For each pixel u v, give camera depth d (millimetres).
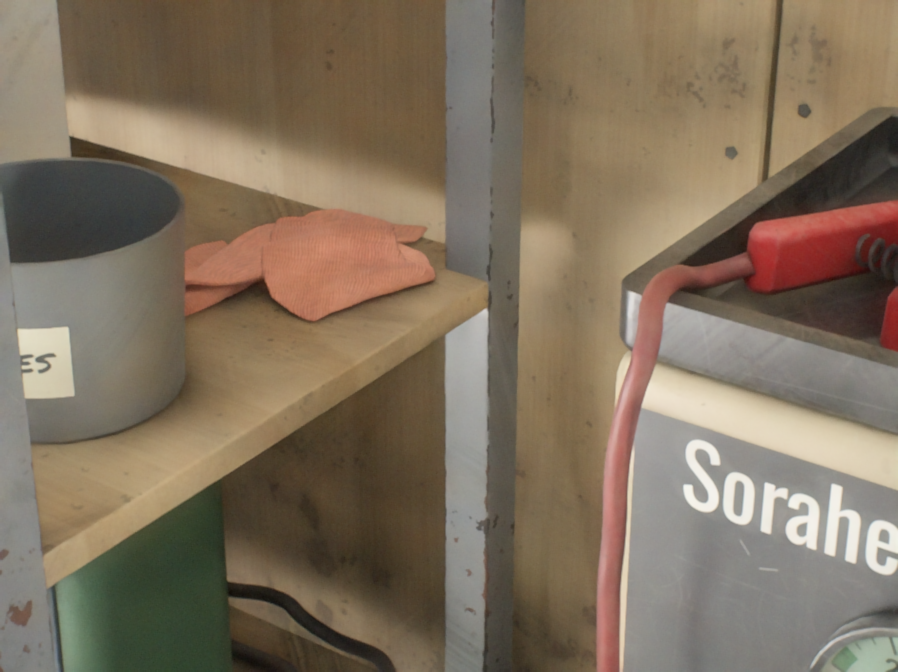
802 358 711
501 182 1131
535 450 1311
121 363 965
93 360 955
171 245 969
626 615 811
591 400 1265
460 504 1237
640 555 794
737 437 743
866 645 733
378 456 1405
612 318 1229
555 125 1199
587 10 1153
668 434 761
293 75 1313
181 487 955
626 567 802
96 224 1059
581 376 1263
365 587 1467
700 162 1146
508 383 1204
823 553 738
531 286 1259
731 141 1128
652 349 692
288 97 1323
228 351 1069
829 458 721
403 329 1094
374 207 1315
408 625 1455
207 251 1180
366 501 1431
